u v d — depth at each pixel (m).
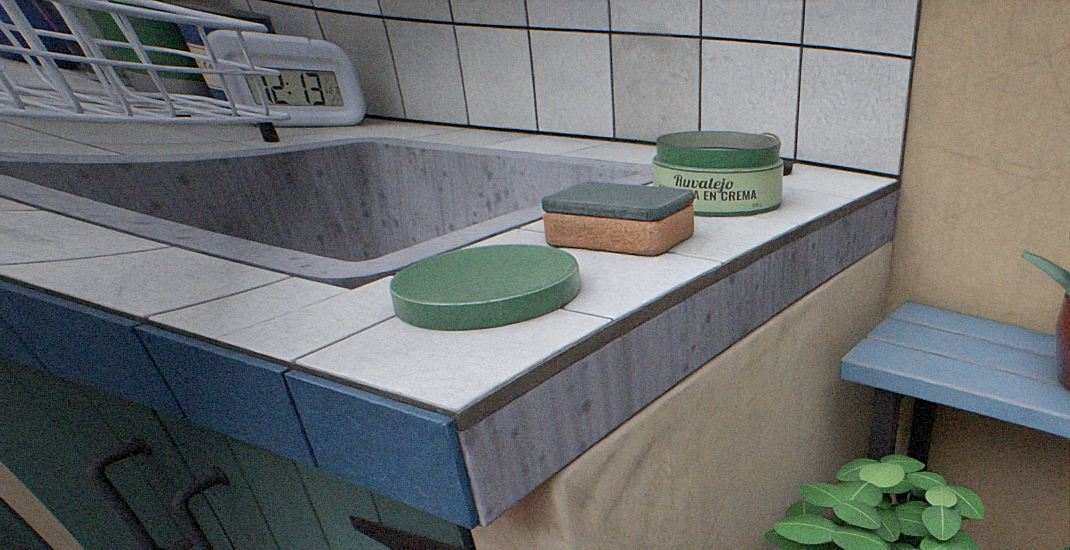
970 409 0.641
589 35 0.721
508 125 0.812
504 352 0.332
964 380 0.645
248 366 0.313
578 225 0.449
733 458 0.558
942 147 0.694
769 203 0.561
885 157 0.709
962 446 0.875
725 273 0.464
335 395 0.300
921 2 0.621
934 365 0.663
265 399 0.322
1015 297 0.757
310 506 0.470
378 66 0.819
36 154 0.532
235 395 0.330
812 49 0.668
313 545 0.499
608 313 0.378
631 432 0.418
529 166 0.684
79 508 0.634
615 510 0.425
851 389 0.775
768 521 0.662
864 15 0.636
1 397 0.547
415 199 0.747
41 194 0.456
